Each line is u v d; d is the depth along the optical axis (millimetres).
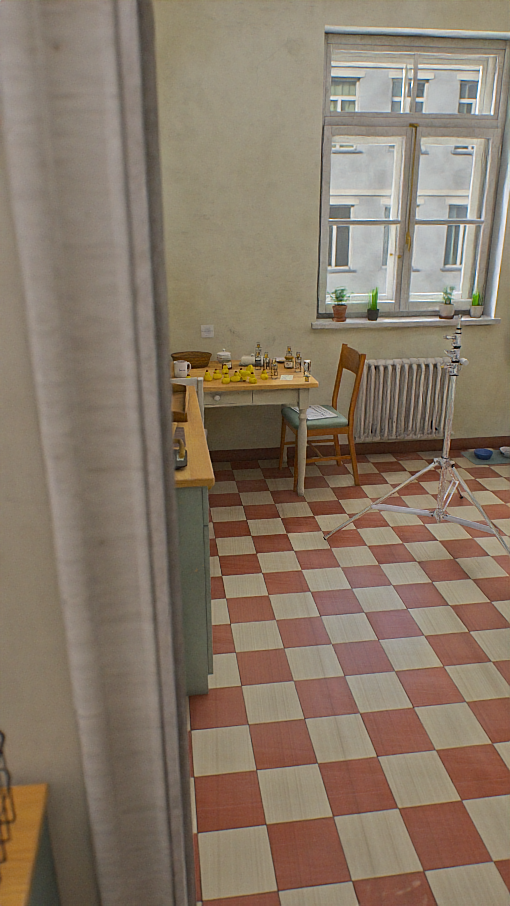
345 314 4598
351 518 3498
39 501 811
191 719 2284
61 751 951
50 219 677
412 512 3477
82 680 876
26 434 780
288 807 1940
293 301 4357
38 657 890
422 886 1705
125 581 849
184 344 4360
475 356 4668
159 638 881
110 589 849
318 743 2177
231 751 2146
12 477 796
